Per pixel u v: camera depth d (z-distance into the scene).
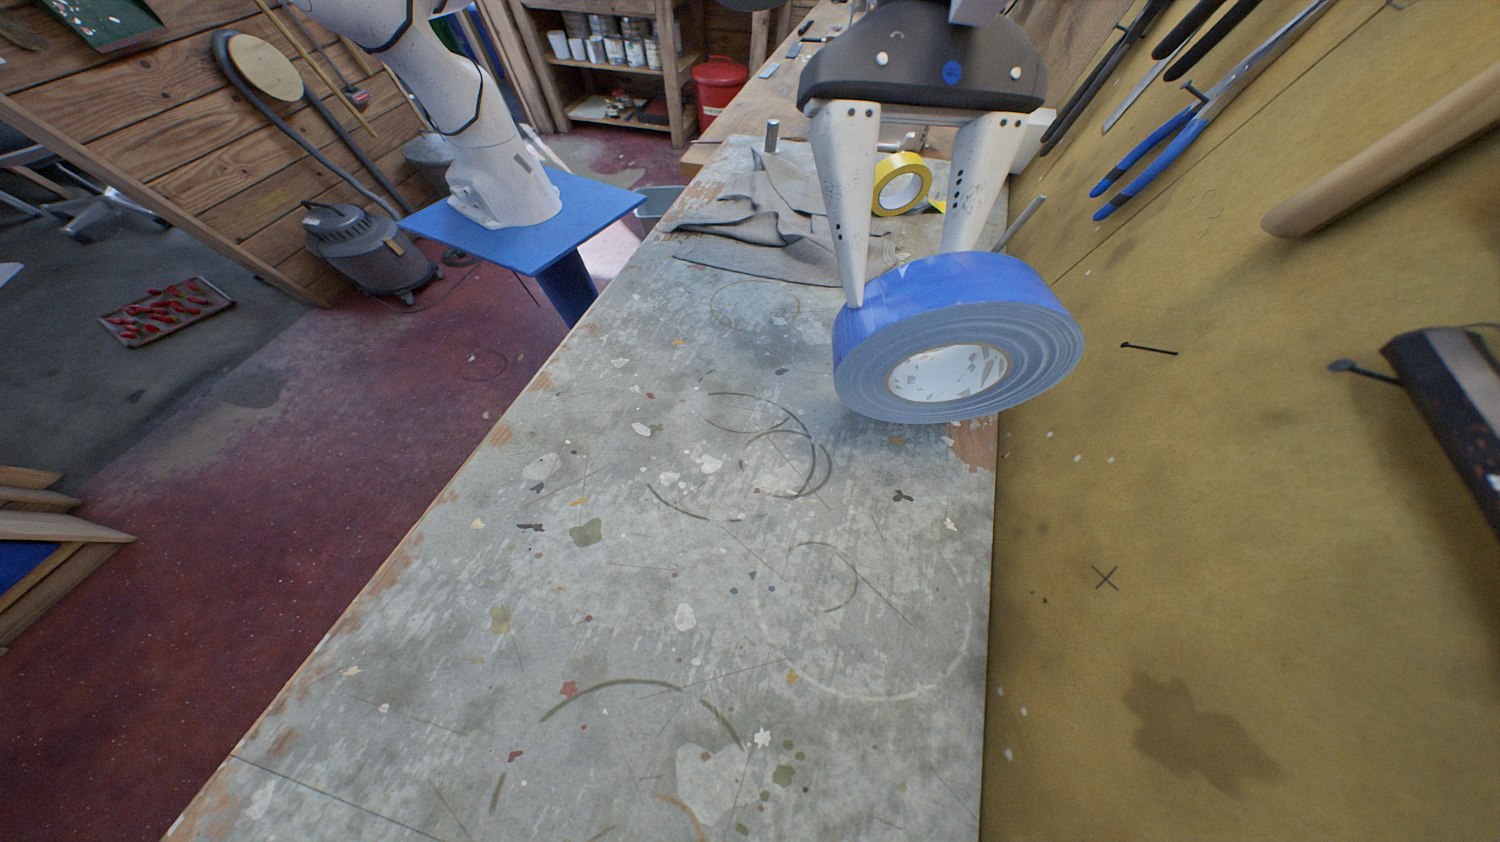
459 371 1.580
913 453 0.367
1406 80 0.173
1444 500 0.124
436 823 0.239
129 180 1.165
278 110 1.401
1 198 1.997
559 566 0.316
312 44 1.420
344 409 1.487
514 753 0.256
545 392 0.403
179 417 1.469
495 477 0.355
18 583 1.074
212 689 1.037
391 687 0.274
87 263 1.920
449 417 1.469
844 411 0.391
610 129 2.623
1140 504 0.218
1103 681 0.202
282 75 1.308
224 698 1.027
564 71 2.496
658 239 0.532
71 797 0.929
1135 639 0.195
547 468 0.359
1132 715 0.184
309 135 1.499
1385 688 0.121
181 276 1.872
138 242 2.004
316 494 1.314
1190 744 0.161
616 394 0.402
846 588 0.307
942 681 0.276
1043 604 0.256
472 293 1.812
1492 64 0.149
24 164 1.774
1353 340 0.158
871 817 0.241
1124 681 0.193
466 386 1.542
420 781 0.249
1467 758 0.105
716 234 0.538
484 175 0.620
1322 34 0.217
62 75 1.021
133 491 1.319
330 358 1.614
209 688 1.039
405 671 0.279
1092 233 0.354
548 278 0.843
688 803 0.244
